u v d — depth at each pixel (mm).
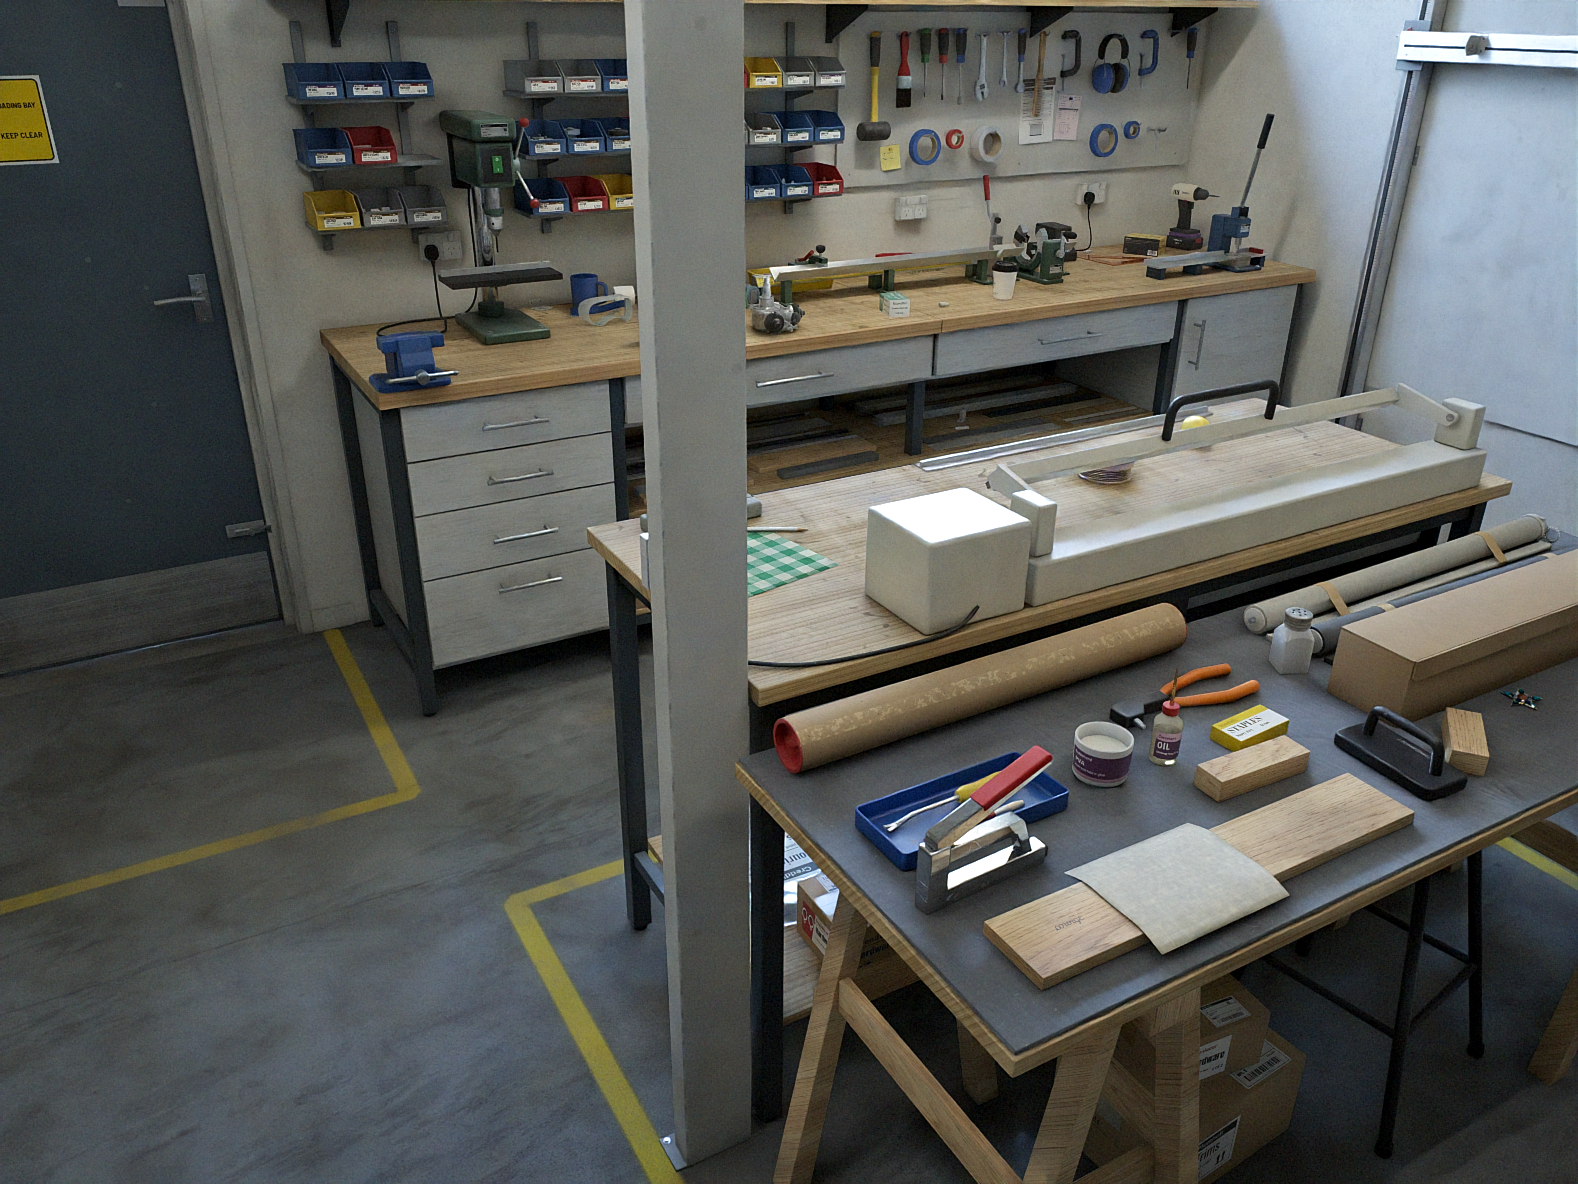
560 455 3149
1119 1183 1609
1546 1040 2185
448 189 3410
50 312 3148
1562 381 3660
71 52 2965
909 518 1837
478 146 3095
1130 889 1396
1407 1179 2005
